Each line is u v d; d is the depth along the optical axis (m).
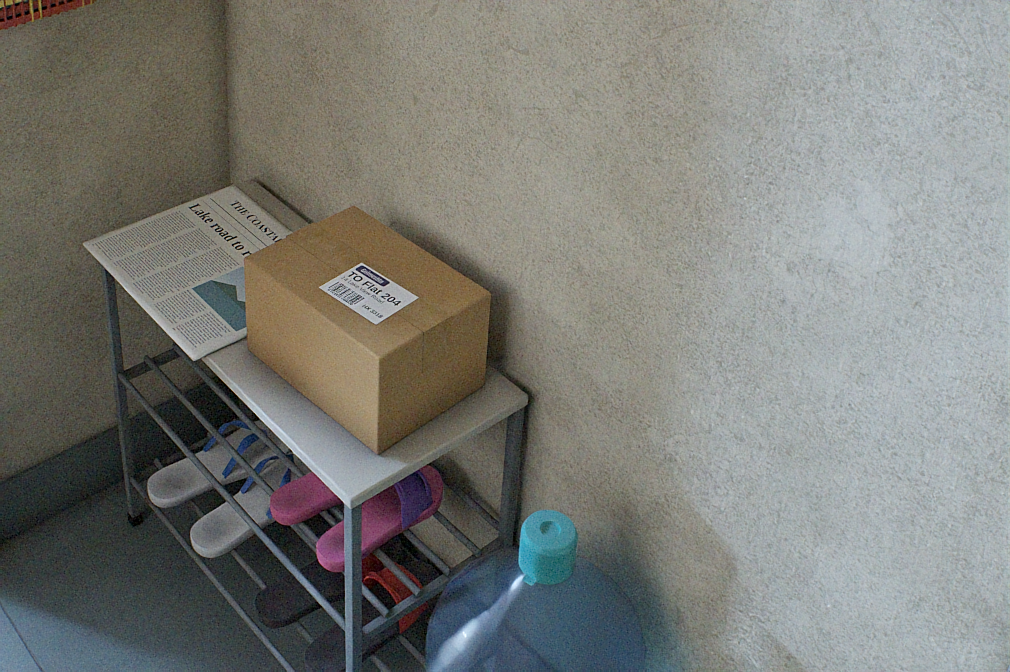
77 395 1.918
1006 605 1.093
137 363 1.986
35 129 1.675
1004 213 0.984
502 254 1.505
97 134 1.757
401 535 1.879
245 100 1.869
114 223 1.844
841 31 1.052
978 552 1.102
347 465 1.389
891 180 1.060
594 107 1.312
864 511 1.194
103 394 1.957
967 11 0.954
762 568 1.326
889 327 1.108
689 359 1.318
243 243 1.731
